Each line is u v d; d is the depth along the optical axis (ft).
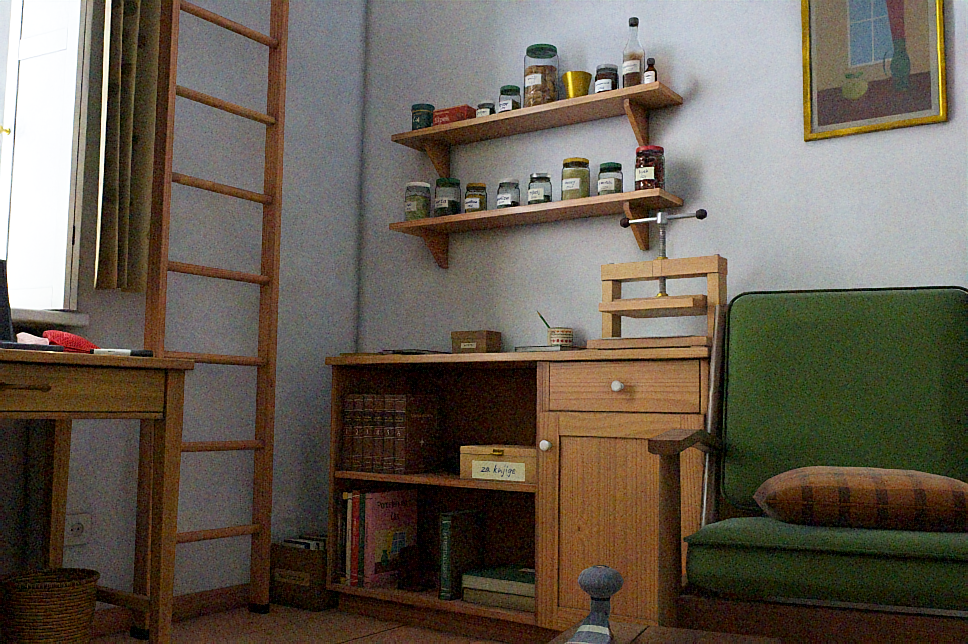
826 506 5.170
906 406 6.527
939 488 5.099
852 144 8.202
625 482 7.739
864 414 6.603
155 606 7.031
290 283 10.541
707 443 6.247
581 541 7.930
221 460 9.657
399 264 11.113
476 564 9.197
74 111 8.255
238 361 9.396
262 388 9.707
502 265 10.256
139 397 6.944
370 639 8.516
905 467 6.372
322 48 11.100
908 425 6.473
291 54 10.683
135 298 8.899
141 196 8.481
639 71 9.126
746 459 6.777
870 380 6.681
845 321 6.911
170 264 8.774
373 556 9.423
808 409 6.751
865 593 4.844
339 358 9.663
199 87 9.605
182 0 8.998
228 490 9.716
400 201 11.183
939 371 6.544
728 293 8.750
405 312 11.001
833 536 5.009
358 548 9.493
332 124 11.192
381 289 11.246
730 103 8.885
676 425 7.498
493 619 8.562
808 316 7.028
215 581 9.533
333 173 11.175
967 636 4.713
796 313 7.073
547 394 8.288
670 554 5.259
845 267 8.155
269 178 9.902
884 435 6.501
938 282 7.713
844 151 8.237
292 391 10.503
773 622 5.054
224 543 9.646
